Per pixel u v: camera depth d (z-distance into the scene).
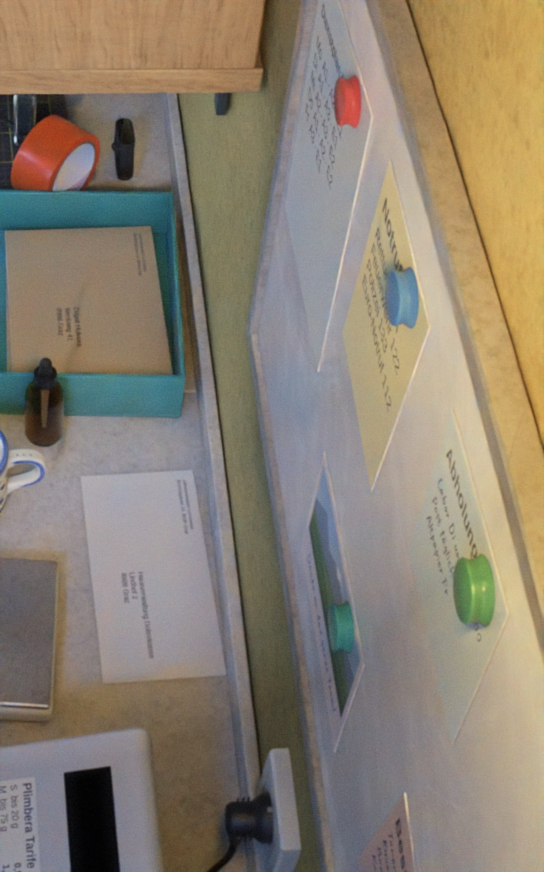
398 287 0.699
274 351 1.084
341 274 0.866
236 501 1.347
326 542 0.898
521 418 0.571
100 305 1.592
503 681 0.569
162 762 1.247
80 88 1.188
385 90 0.761
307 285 0.960
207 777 1.236
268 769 1.087
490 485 0.592
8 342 1.569
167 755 1.251
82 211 1.663
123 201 1.650
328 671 0.886
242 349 1.314
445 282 0.637
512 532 0.546
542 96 0.569
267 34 1.179
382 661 0.761
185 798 1.223
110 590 1.365
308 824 1.003
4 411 1.508
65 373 1.468
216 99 1.382
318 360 0.925
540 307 0.572
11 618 1.312
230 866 1.180
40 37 1.151
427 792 0.670
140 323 1.574
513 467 0.555
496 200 0.626
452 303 0.627
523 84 0.591
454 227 0.644
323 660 0.901
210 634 1.332
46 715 1.258
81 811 1.066
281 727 1.112
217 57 1.166
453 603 0.635
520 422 0.570
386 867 0.735
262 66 1.203
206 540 1.405
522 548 0.535
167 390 1.476
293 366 1.012
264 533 1.198
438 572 0.659
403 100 0.705
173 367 1.548
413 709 0.699
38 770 1.098
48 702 1.254
